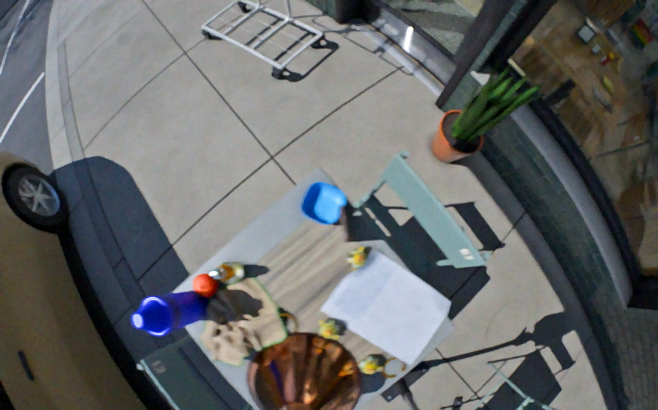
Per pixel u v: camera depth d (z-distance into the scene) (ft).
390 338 2.081
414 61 5.252
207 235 4.653
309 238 2.215
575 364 4.122
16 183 3.071
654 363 2.153
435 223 2.230
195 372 4.231
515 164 4.202
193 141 4.947
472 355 4.283
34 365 1.822
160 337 4.328
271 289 2.149
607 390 3.877
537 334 4.304
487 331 4.353
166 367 1.989
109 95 5.233
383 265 2.180
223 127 4.986
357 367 2.022
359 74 5.171
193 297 1.949
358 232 2.227
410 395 3.182
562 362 4.159
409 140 4.930
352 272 2.117
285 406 1.507
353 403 1.950
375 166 4.845
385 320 2.106
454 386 4.186
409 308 2.120
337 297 2.138
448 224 2.059
